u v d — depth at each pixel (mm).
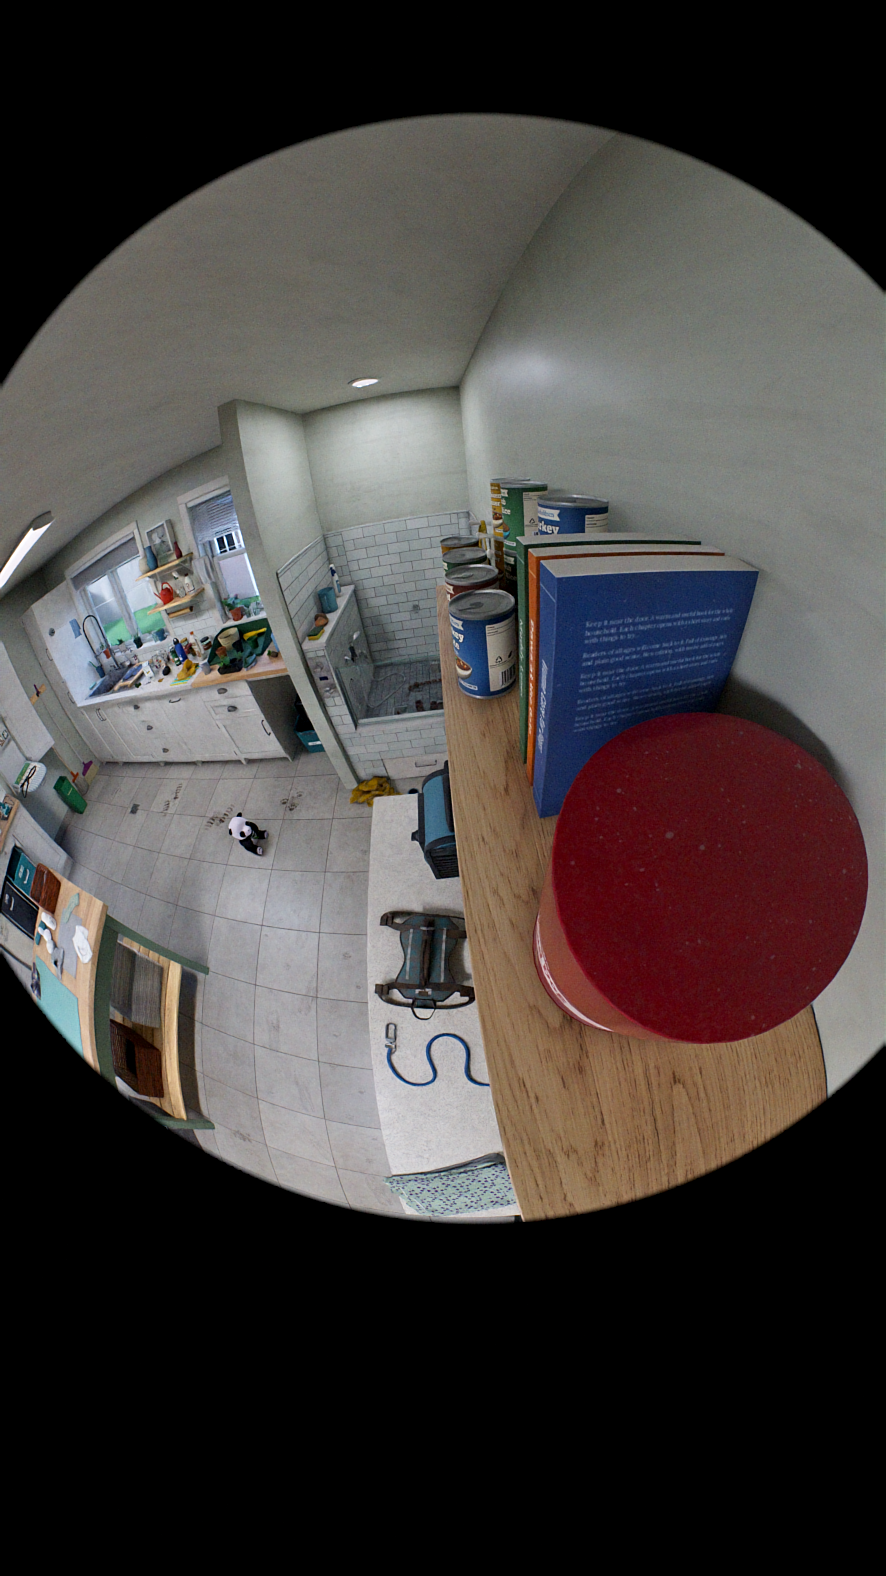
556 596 167
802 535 143
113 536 1646
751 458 165
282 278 276
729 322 111
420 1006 582
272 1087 501
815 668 151
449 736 377
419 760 2252
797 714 170
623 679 204
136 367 281
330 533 2131
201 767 2426
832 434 88
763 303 70
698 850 102
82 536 1511
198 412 845
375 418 1758
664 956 73
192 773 2361
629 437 314
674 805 121
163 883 1436
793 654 171
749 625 214
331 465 1884
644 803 125
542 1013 146
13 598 992
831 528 117
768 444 143
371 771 2271
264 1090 461
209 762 2481
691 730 154
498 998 159
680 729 155
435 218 200
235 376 688
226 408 914
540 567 185
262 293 300
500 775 328
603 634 183
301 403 1380
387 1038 493
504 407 813
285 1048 760
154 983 653
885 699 93
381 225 198
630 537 224
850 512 98
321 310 478
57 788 1488
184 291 151
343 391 1383
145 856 1573
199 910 1355
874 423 52
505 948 192
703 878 92
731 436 175
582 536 226
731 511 205
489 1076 107
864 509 87
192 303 203
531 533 513
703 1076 67
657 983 66
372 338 763
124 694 1888
